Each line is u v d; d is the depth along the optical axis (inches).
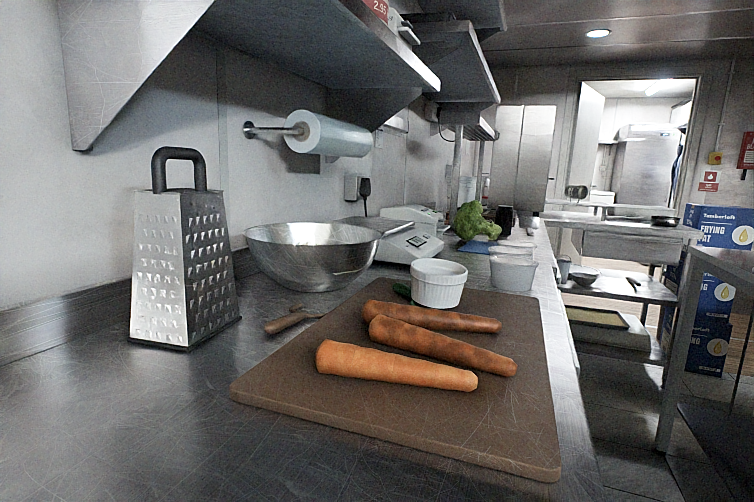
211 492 11.00
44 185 19.36
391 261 36.71
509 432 13.35
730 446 55.07
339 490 11.26
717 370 93.40
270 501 10.80
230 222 31.88
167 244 18.64
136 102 23.35
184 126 26.72
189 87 26.77
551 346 21.31
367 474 11.89
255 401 14.85
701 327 93.14
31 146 18.69
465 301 26.55
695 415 61.99
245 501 10.76
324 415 13.96
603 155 288.77
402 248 36.20
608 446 67.99
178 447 12.66
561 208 155.69
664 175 251.57
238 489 11.14
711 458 52.52
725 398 84.70
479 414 14.27
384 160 63.72
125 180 23.22
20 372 16.56
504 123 91.09
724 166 135.17
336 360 15.97
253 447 12.81
